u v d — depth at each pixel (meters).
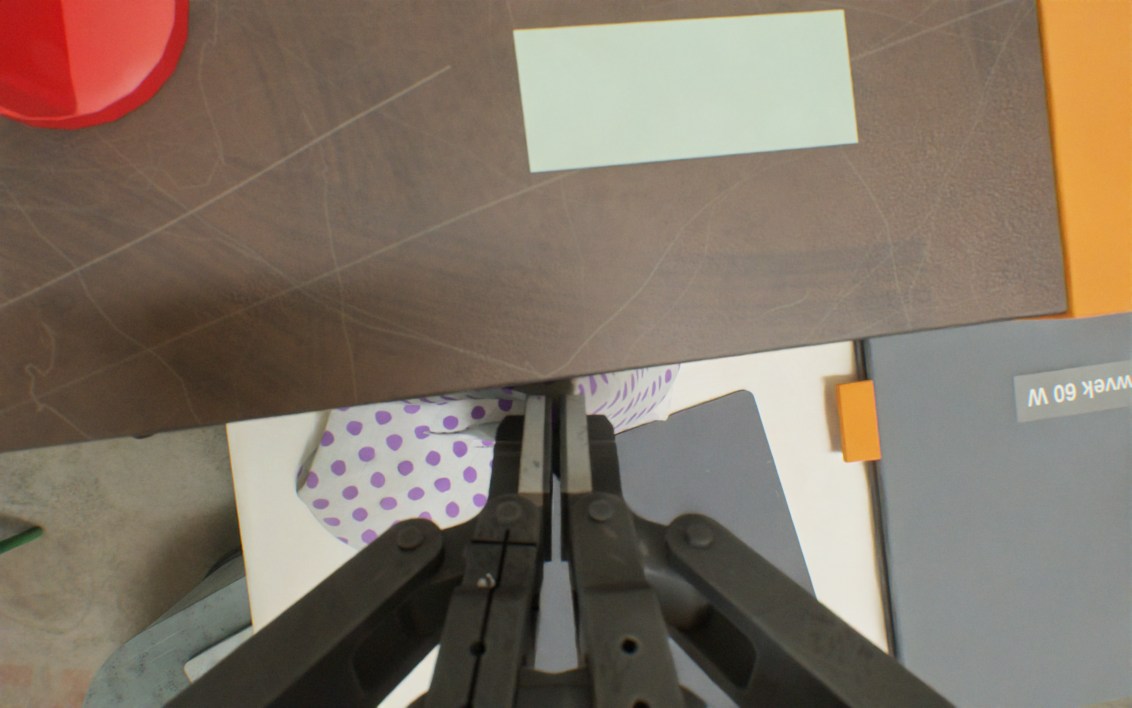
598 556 0.107
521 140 0.125
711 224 0.130
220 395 0.119
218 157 0.118
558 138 0.126
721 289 0.131
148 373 0.117
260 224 0.119
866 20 0.134
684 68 0.129
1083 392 0.385
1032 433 0.382
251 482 0.342
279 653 0.092
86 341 0.116
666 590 0.112
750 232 0.132
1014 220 0.139
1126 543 0.391
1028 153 0.139
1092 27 0.140
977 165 0.138
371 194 0.122
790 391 0.381
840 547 0.385
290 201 0.120
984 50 0.138
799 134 0.132
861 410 0.369
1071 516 0.386
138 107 0.117
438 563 0.109
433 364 0.124
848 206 0.134
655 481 0.367
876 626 0.389
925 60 0.136
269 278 0.120
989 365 0.378
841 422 0.369
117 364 0.116
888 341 0.369
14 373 0.114
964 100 0.137
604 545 0.109
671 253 0.129
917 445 0.373
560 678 0.090
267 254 0.120
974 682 0.379
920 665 0.375
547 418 0.143
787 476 0.381
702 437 0.370
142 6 0.109
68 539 0.992
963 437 0.376
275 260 0.120
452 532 0.118
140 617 1.006
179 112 0.117
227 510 1.021
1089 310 0.140
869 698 0.086
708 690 0.372
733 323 0.131
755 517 0.375
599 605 0.093
